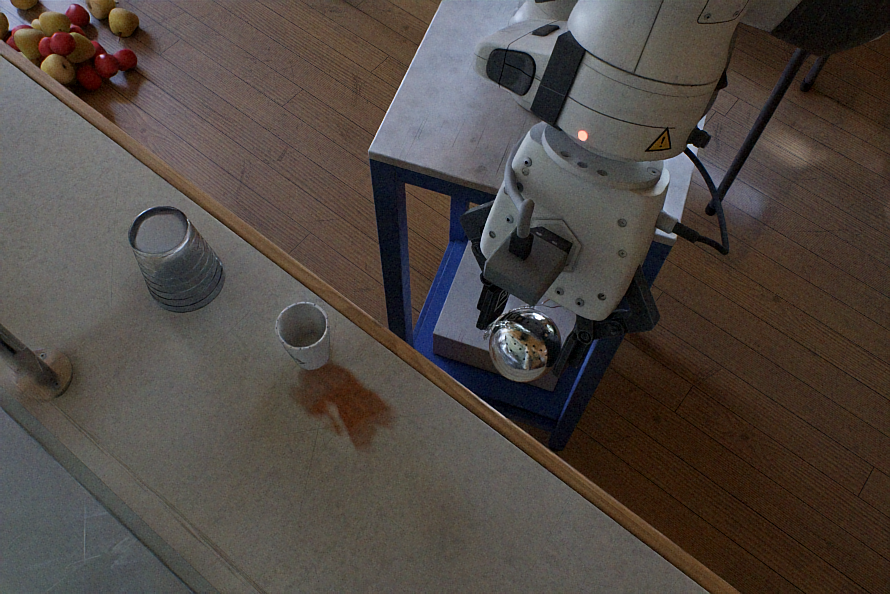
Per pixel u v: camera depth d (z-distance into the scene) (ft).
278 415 2.416
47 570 2.183
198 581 2.185
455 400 2.454
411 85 3.227
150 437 2.376
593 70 1.294
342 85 7.015
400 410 2.430
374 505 2.291
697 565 2.225
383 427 2.403
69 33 7.013
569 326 5.012
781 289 6.104
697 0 1.172
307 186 6.491
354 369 2.491
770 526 5.248
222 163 6.587
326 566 2.209
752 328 5.941
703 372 5.764
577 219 1.511
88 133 2.919
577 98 1.338
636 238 1.478
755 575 5.099
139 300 2.594
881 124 6.903
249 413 2.417
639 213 1.448
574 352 1.768
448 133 3.112
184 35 7.270
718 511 5.289
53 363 2.467
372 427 2.402
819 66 6.785
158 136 6.711
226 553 2.221
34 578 2.172
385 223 3.510
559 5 2.720
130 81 6.996
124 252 2.680
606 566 2.221
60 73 6.506
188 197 2.800
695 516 5.271
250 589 2.177
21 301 2.586
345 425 2.404
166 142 6.682
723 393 5.689
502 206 1.606
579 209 1.499
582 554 2.236
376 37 7.298
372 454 2.363
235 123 6.791
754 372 5.771
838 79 7.144
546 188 1.519
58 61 6.504
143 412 2.413
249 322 2.563
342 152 6.662
